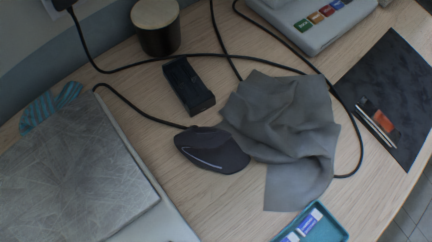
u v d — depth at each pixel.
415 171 0.401
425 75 0.503
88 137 0.342
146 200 0.306
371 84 0.485
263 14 0.539
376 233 0.355
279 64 0.498
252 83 0.479
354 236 0.356
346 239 0.338
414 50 0.539
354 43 0.539
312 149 0.389
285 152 0.398
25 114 0.446
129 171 0.322
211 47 0.524
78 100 0.369
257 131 0.408
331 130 0.421
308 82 0.482
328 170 0.373
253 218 0.377
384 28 0.571
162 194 0.327
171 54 0.508
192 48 0.523
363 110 0.432
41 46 0.404
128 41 0.533
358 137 0.432
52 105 0.444
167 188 0.397
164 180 0.403
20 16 0.332
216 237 0.364
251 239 0.362
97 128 0.348
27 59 0.399
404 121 0.446
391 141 0.402
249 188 0.398
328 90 0.477
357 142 0.431
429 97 0.474
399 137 0.422
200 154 0.397
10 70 0.384
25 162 0.322
